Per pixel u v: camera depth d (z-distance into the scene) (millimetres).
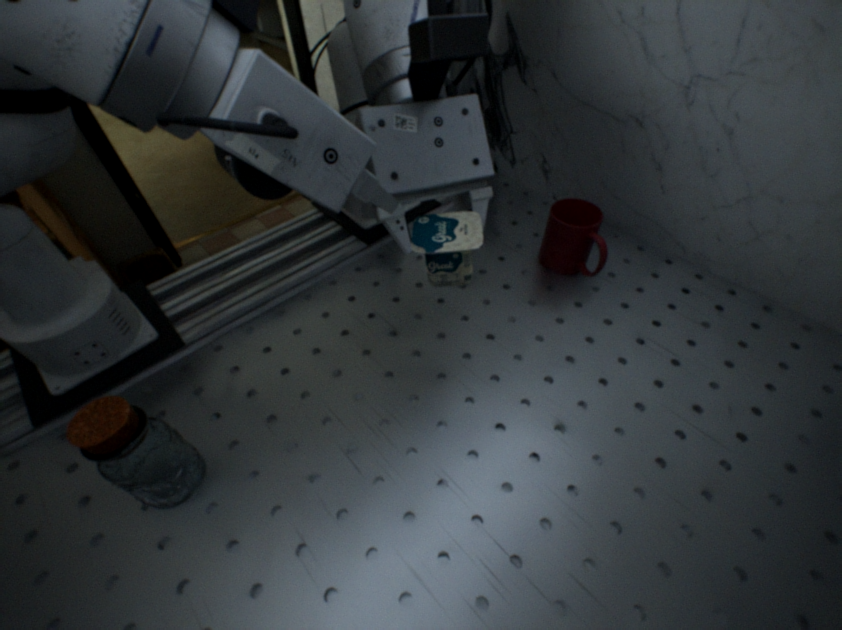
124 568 398
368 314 622
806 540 406
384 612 371
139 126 197
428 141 348
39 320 457
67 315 469
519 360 573
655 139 629
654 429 488
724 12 498
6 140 380
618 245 724
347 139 216
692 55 542
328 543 410
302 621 368
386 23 322
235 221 2030
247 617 370
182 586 394
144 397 528
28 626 368
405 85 333
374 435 488
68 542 414
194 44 176
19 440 477
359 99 589
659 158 639
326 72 1635
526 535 412
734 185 584
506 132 827
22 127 388
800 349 564
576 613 369
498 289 653
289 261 687
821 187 516
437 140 350
